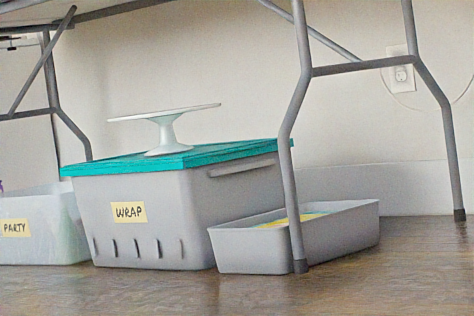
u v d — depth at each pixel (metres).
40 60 3.349
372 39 2.982
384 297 1.961
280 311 1.971
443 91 2.846
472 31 2.759
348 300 1.981
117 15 3.705
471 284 1.959
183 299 2.217
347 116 3.080
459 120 2.825
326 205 2.663
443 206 2.877
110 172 2.670
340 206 2.632
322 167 3.150
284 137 2.303
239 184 2.599
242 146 2.602
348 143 3.092
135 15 3.641
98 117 3.852
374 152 3.032
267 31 3.244
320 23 3.100
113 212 2.713
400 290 2.001
